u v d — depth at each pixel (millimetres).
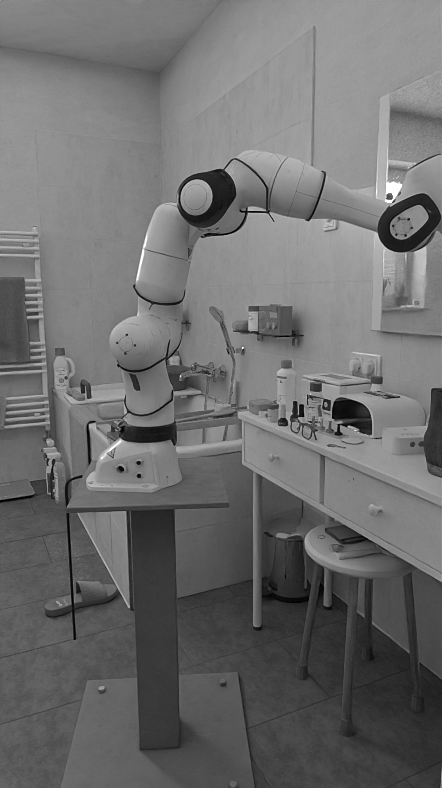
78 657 1778
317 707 1555
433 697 1590
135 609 1331
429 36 1536
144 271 1199
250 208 2514
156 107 3478
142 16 2761
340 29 1872
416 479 1144
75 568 2360
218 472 1376
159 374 1226
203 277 3058
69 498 3167
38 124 3211
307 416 1656
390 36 1668
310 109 2044
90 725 1479
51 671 1713
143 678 1363
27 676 1691
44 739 1450
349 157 1882
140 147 3464
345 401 1643
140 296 1244
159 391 1244
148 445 1258
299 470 1518
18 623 1966
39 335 3308
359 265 1864
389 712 1534
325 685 1642
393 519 1189
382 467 1225
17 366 3260
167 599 1333
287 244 2258
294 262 2221
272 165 1082
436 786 1303
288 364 1803
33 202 3262
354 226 1871
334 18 1896
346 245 1917
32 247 3200
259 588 1886
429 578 1684
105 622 1968
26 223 3263
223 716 1507
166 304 1233
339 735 1456
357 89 1819
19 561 2426
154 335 1178
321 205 1113
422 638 1731
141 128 3459
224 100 2663
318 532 1606
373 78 1748
